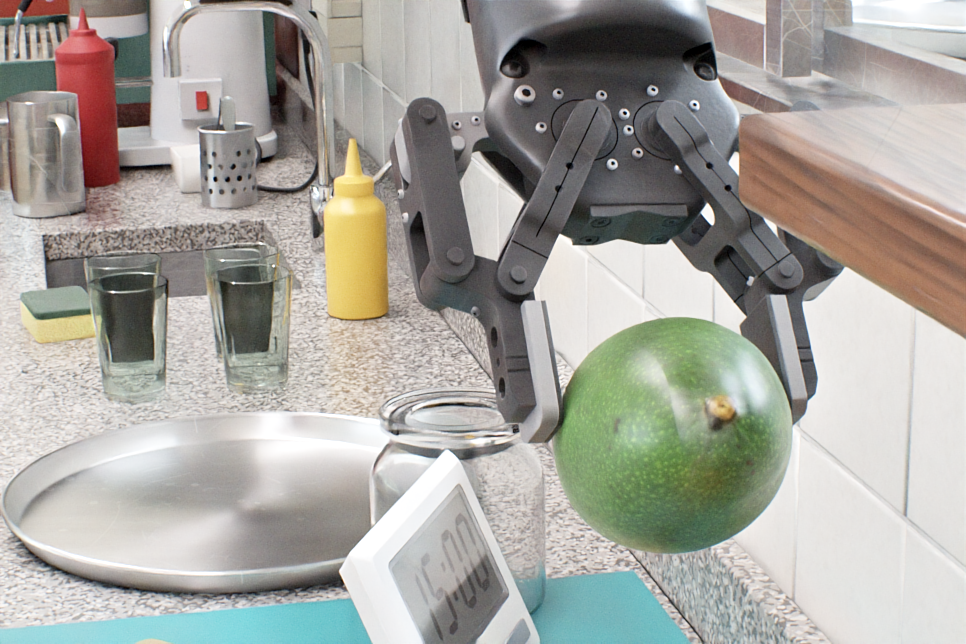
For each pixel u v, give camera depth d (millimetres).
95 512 1578
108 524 1552
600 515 588
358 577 1129
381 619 1132
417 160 617
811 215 488
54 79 3147
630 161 637
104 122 2796
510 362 602
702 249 651
